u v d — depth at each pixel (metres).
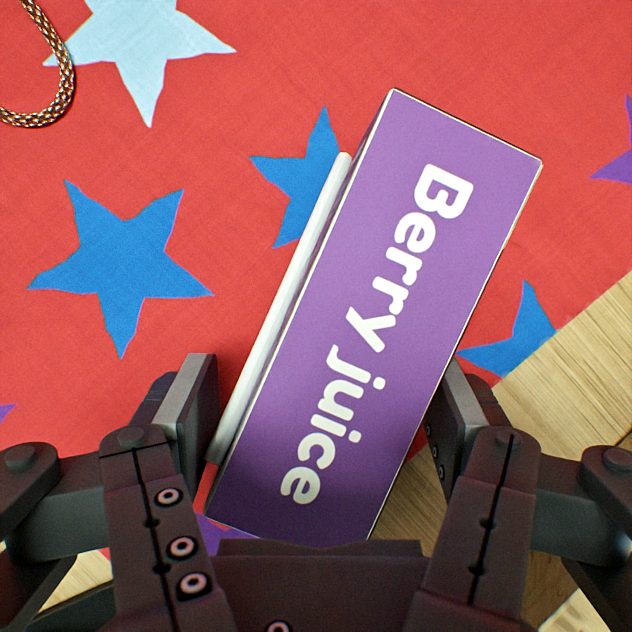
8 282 0.169
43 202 0.168
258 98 0.169
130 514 0.082
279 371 0.125
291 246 0.174
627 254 0.180
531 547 0.109
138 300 0.172
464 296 0.126
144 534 0.078
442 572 0.073
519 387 0.184
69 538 0.105
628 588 0.101
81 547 0.106
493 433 0.111
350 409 0.127
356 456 0.128
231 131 0.169
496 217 0.125
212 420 0.146
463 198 0.124
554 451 0.186
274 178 0.171
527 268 0.179
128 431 0.108
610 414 0.186
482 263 0.126
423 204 0.124
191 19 0.165
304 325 0.125
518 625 0.064
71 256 0.170
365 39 0.169
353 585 0.078
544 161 0.176
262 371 0.134
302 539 0.130
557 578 0.163
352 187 0.122
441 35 0.170
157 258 0.171
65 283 0.170
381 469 0.129
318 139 0.171
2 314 0.170
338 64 0.169
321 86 0.169
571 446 0.187
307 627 0.072
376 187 0.123
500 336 0.181
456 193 0.124
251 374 0.138
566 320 0.181
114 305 0.172
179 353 0.175
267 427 0.126
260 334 0.143
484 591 0.070
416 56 0.170
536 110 0.174
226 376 0.176
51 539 0.103
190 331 0.174
